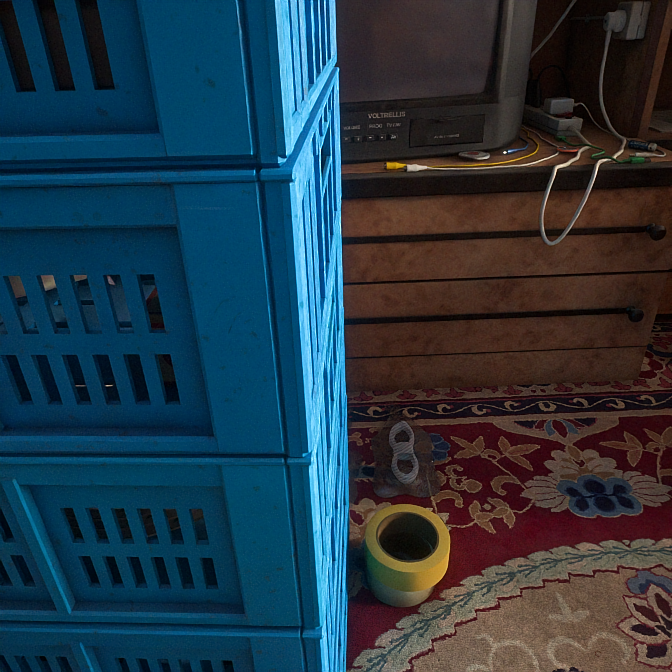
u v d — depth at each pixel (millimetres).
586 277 1059
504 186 954
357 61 953
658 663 676
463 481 945
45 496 279
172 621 314
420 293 1066
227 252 201
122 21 174
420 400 1145
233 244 200
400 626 726
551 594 759
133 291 219
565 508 888
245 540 278
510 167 971
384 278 1048
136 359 320
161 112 180
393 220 994
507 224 1003
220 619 312
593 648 694
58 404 249
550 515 877
